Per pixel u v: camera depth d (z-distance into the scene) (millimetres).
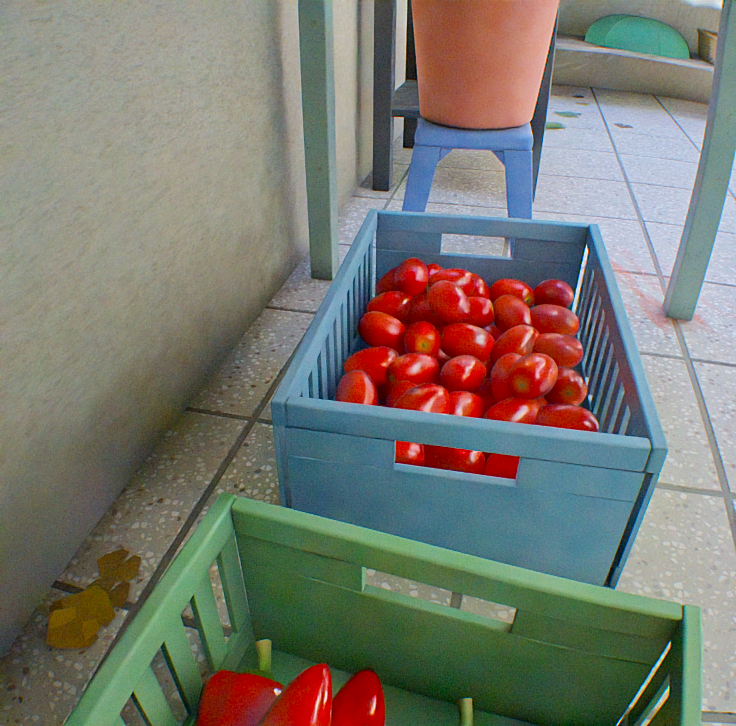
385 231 958
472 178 1679
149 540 661
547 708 469
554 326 827
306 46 951
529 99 1022
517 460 590
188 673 446
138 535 666
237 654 528
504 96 991
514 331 785
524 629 422
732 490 713
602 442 504
